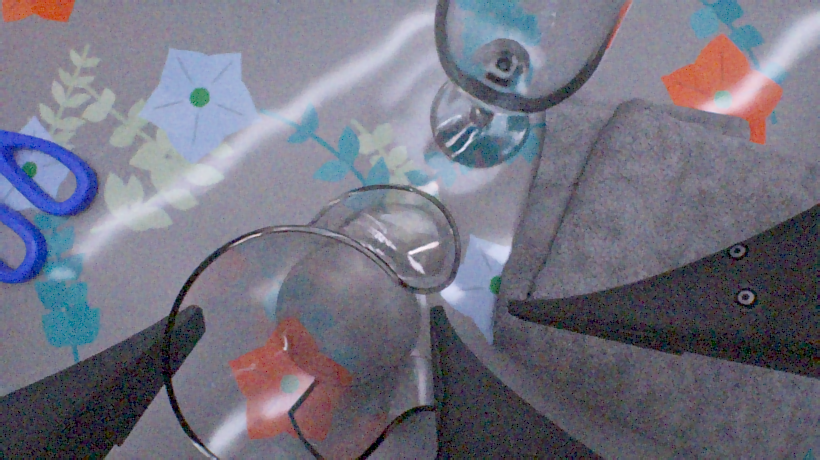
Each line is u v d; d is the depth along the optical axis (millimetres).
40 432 87
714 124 224
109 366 110
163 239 232
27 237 225
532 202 216
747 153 211
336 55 236
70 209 225
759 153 211
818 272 85
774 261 91
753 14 232
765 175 207
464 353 119
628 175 188
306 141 233
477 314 225
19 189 225
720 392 189
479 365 113
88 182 226
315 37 237
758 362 97
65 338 230
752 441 196
